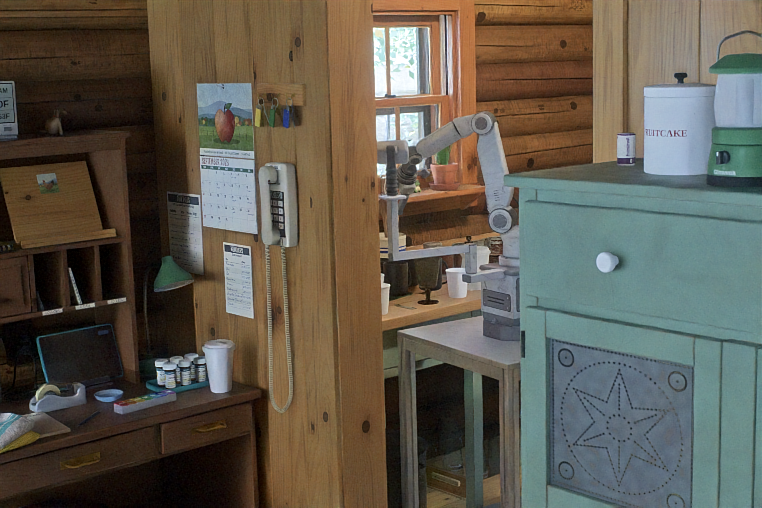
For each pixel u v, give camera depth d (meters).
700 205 1.929
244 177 3.537
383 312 3.876
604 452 2.134
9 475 3.073
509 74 4.981
